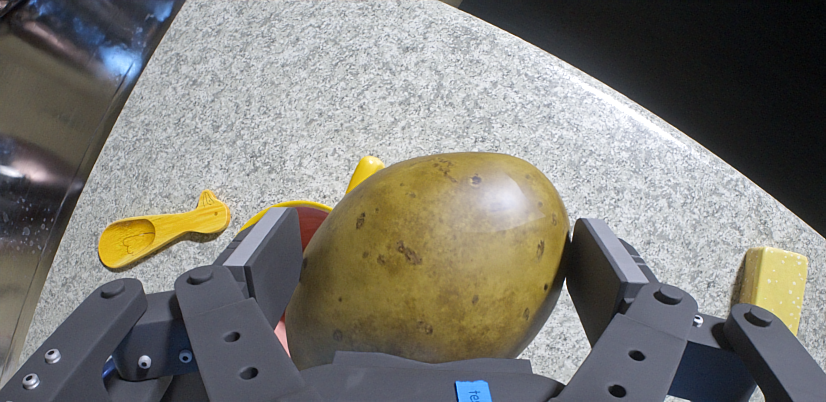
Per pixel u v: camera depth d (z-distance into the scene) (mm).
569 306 313
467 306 107
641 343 62
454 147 322
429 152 324
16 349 393
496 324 111
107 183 365
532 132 313
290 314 134
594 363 59
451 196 109
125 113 361
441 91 322
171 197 355
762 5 1055
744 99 1082
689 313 77
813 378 60
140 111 359
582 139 308
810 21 1029
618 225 306
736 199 292
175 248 355
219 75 347
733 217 293
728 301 295
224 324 68
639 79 1129
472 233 108
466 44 318
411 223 108
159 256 358
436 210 108
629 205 305
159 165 356
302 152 338
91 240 368
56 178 386
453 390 64
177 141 353
